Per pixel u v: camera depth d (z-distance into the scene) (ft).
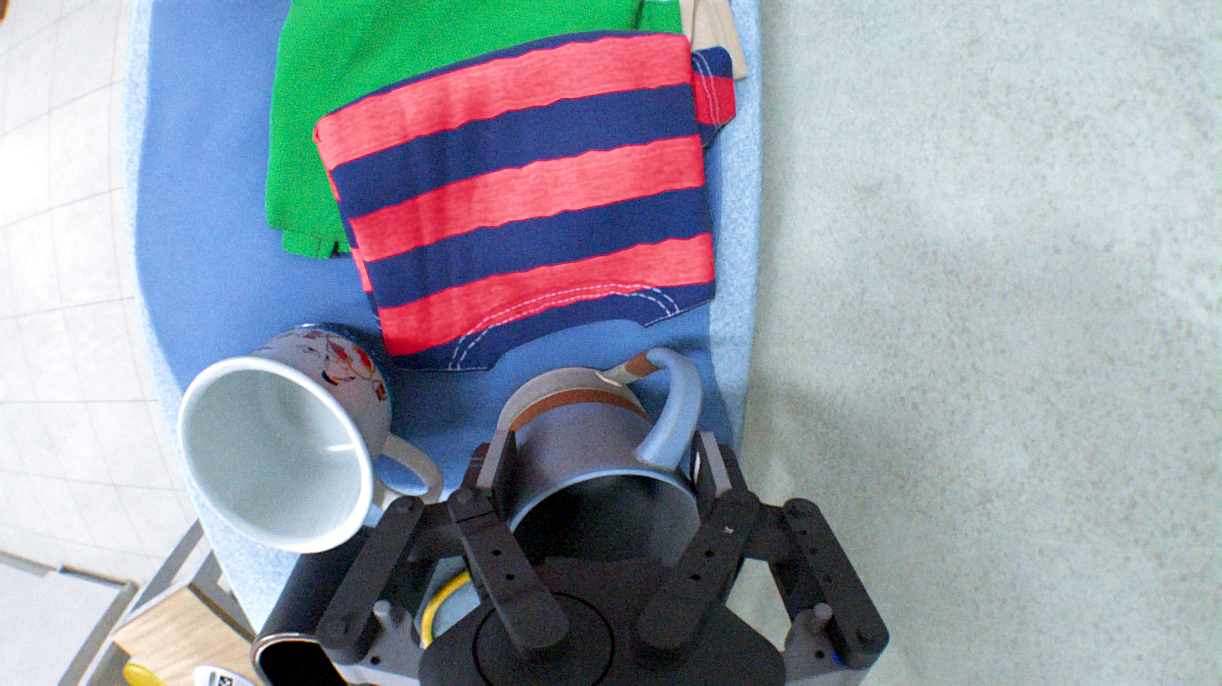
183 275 0.648
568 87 0.603
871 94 0.659
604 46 0.580
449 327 0.740
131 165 0.565
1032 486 0.421
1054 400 0.397
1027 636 0.380
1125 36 0.221
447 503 0.455
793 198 0.944
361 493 0.558
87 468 3.215
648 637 0.290
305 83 0.549
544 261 0.730
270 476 0.647
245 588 0.844
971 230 0.512
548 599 0.322
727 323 0.866
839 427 0.840
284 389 0.724
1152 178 0.243
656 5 0.617
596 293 0.787
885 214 0.681
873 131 0.674
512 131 0.628
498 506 0.495
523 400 0.761
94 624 2.793
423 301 0.712
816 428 0.917
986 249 0.491
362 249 0.641
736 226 0.816
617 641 0.315
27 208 2.372
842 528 0.819
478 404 0.820
